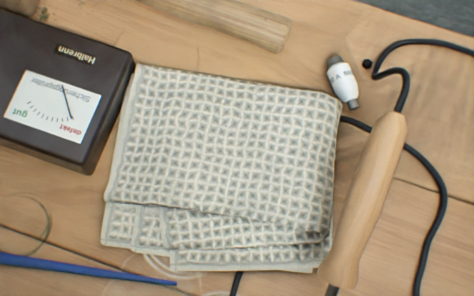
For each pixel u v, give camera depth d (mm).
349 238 482
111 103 572
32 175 592
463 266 566
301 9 636
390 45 619
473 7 1591
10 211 583
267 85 593
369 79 615
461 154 594
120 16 636
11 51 583
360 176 479
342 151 596
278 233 554
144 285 564
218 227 559
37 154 574
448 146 597
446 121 603
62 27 633
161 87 594
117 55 581
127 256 571
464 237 573
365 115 606
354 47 625
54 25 634
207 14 605
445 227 576
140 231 568
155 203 560
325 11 636
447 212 580
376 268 567
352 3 638
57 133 561
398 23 631
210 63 621
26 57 581
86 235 577
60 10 638
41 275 568
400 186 587
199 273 567
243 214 549
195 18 609
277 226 556
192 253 562
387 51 615
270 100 582
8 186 590
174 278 566
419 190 585
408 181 590
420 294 560
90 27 633
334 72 596
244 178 563
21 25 590
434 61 620
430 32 628
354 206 479
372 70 600
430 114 605
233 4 607
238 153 571
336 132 578
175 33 630
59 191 588
